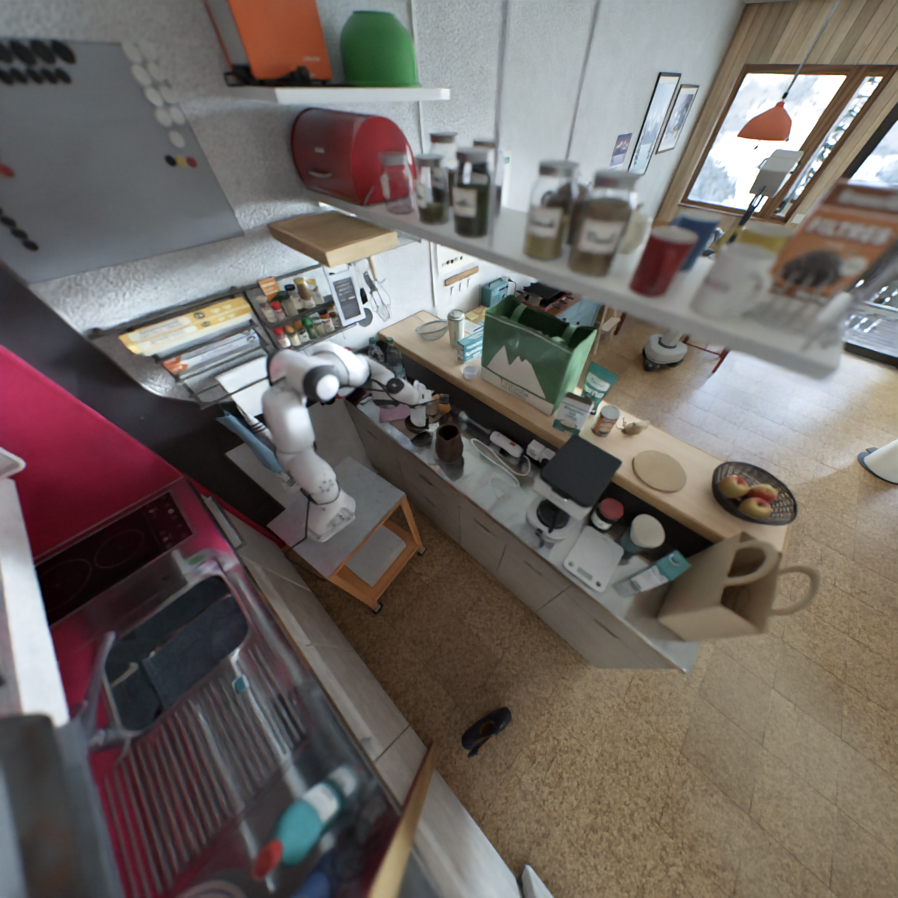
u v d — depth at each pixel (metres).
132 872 0.654
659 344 3.128
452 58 1.190
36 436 0.899
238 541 1.295
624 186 0.516
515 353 1.153
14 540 0.768
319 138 0.879
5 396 0.817
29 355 0.815
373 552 1.663
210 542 1.101
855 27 2.440
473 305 2.130
